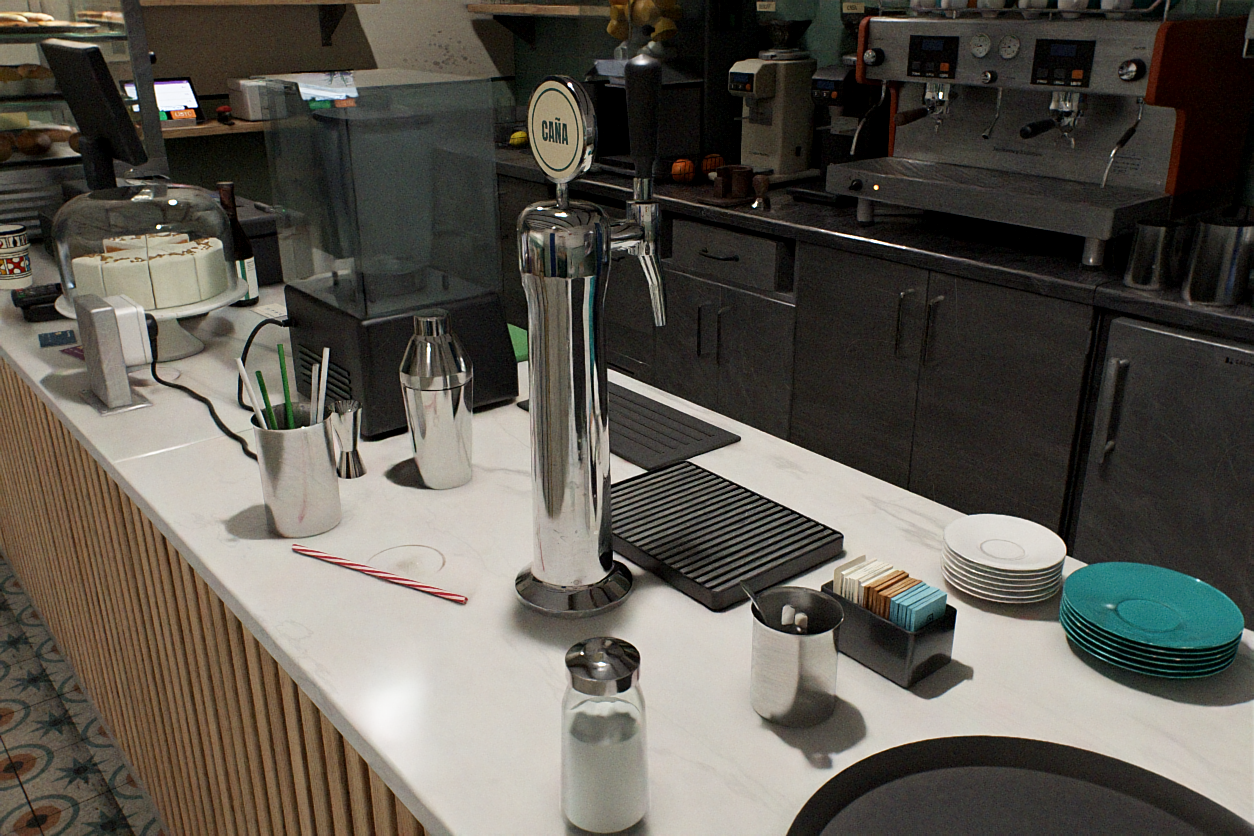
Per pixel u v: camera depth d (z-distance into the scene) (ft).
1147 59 7.196
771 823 2.597
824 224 9.262
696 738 2.887
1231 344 6.717
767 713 2.942
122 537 5.326
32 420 6.560
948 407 8.552
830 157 10.352
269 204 14.031
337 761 3.511
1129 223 7.451
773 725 2.936
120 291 5.467
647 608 3.485
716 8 10.970
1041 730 2.914
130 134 7.075
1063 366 7.699
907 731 2.911
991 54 8.040
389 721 2.964
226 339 6.153
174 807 5.948
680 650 3.265
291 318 5.074
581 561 3.437
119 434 4.866
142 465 4.552
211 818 5.261
